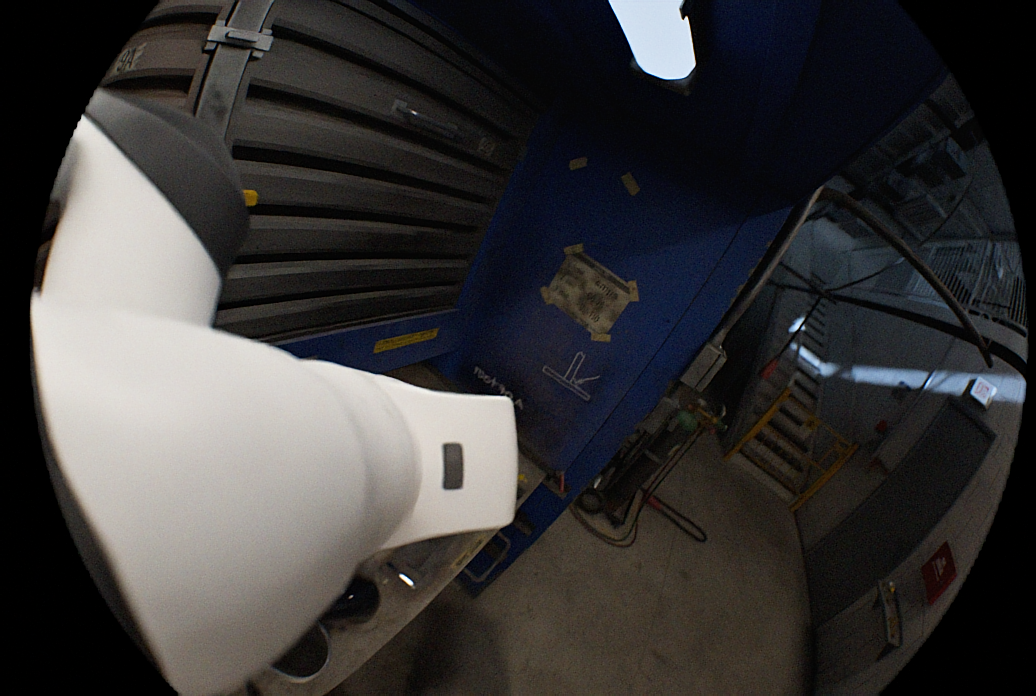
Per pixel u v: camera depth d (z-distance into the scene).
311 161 0.411
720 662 1.326
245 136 0.285
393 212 0.551
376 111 0.405
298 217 0.426
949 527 0.930
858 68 0.144
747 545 2.362
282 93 0.298
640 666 1.236
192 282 0.089
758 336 7.909
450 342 0.960
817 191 0.504
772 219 0.578
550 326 0.873
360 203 0.485
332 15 0.263
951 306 0.399
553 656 1.182
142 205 0.062
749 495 3.079
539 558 1.628
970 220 2.107
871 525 1.867
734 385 5.473
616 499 2.000
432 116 0.484
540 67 0.562
